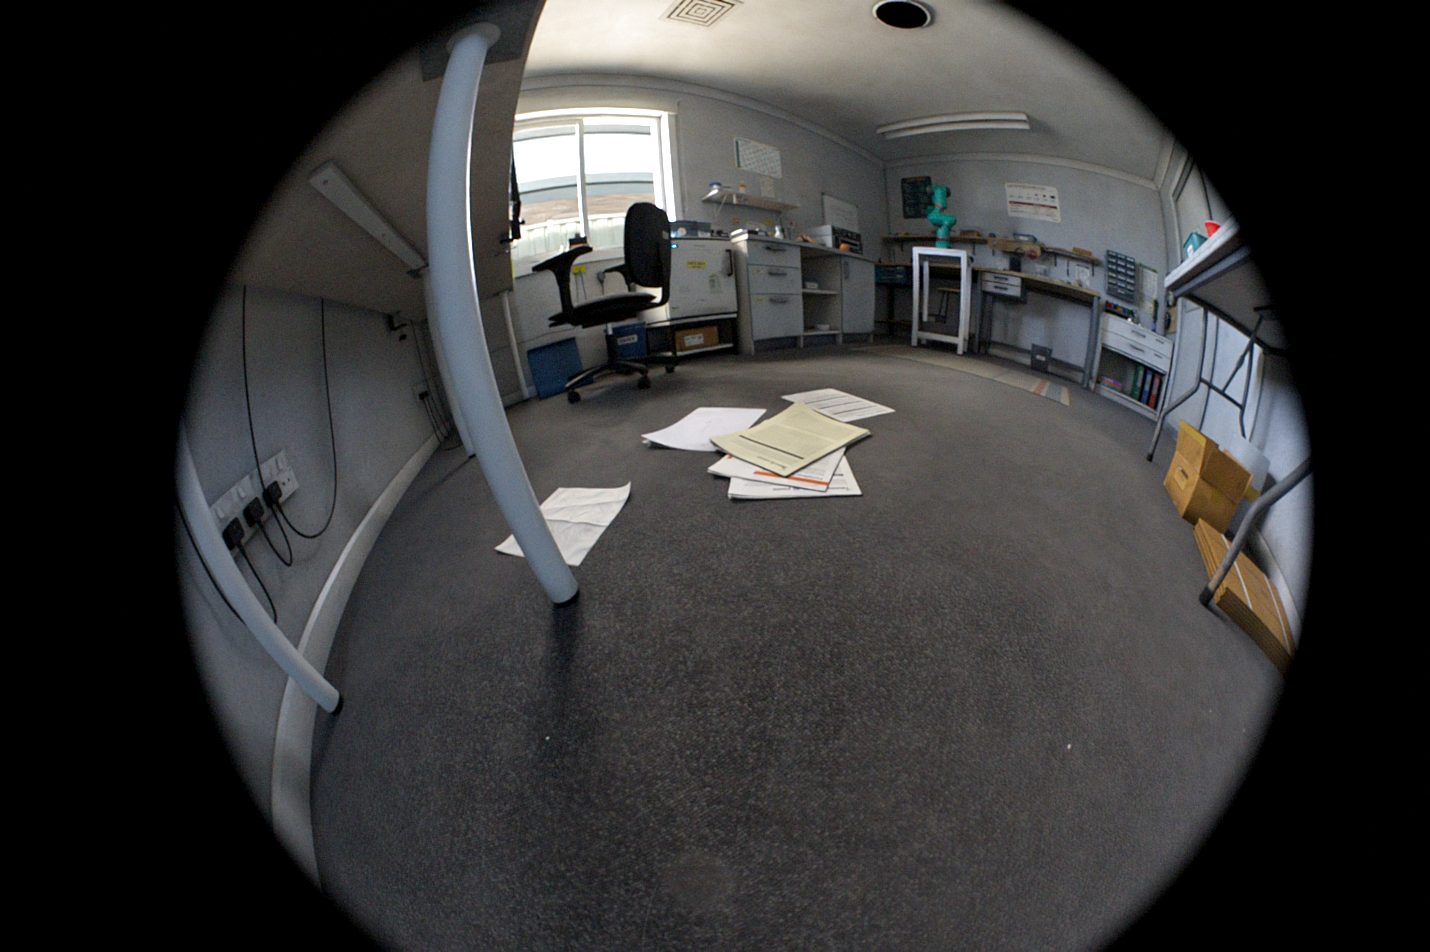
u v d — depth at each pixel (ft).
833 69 2.425
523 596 1.172
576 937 0.208
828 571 1.208
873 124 4.697
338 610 0.903
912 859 0.379
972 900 0.223
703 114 4.027
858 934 0.241
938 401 3.089
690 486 1.831
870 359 5.483
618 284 5.677
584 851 0.430
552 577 1.034
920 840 0.415
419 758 0.499
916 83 2.189
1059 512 1.330
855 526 1.421
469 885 0.222
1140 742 0.293
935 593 1.049
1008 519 1.342
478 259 2.176
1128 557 0.926
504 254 2.410
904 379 3.997
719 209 5.729
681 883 0.391
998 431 2.354
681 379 4.586
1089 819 0.228
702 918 0.313
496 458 0.769
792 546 1.346
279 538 0.481
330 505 1.078
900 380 3.932
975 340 7.702
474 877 0.253
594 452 2.434
